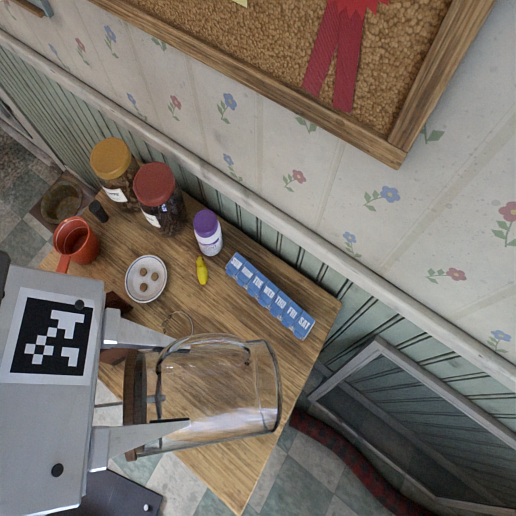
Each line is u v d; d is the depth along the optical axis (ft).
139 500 4.023
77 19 1.794
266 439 1.912
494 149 0.901
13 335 0.575
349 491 4.017
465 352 1.654
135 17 1.381
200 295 2.243
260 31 1.071
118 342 0.743
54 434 0.571
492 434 2.342
